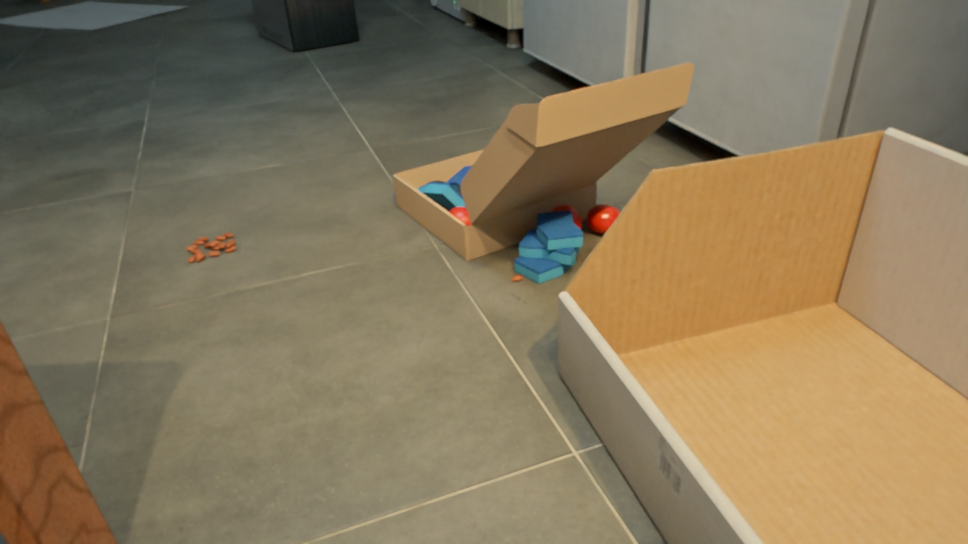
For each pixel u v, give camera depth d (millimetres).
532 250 1207
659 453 698
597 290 930
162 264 1318
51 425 642
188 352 1068
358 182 1621
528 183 1136
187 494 821
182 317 1155
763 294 1032
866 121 1296
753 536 570
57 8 4122
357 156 1770
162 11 3859
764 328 1045
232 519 785
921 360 950
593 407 862
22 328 1149
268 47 2953
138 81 2550
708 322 1026
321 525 772
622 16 1780
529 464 836
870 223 989
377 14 3512
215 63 2742
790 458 820
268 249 1351
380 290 1199
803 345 1005
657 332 1004
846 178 963
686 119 1636
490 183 1125
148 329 1128
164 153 1859
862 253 1015
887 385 922
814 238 1005
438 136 1873
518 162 1028
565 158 1087
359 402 949
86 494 691
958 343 888
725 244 957
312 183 1629
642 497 765
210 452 879
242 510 796
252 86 2413
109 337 1114
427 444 873
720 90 1497
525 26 2370
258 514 790
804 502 764
